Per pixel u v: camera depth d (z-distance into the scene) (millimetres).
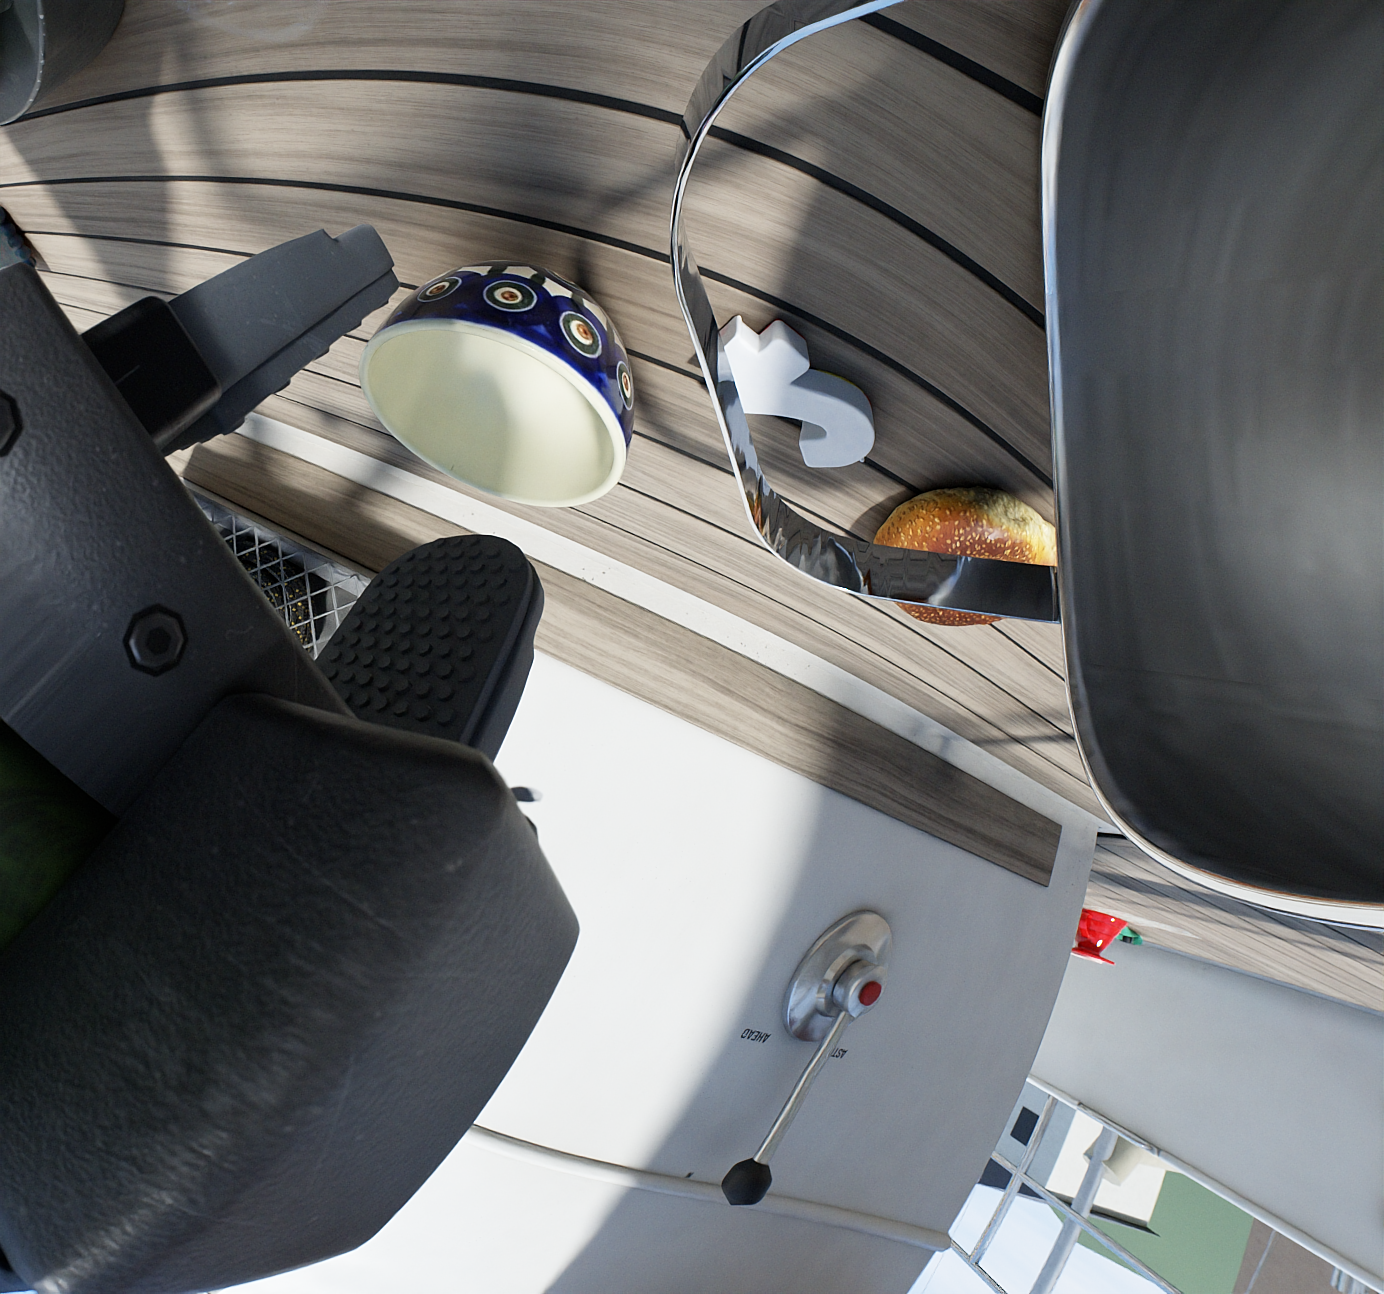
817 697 266
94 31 149
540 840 308
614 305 172
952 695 158
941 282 65
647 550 305
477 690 75
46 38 130
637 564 328
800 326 121
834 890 196
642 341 177
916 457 111
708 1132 127
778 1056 141
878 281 85
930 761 190
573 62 103
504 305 145
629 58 91
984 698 130
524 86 119
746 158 92
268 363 52
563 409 213
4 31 129
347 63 142
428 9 110
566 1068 217
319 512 460
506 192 158
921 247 64
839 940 167
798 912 204
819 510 173
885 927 147
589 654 347
